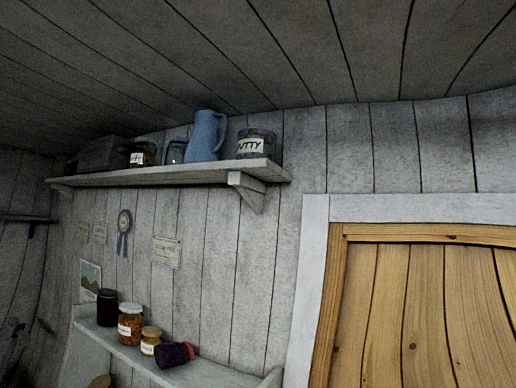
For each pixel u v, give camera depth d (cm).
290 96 67.4
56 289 131.3
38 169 144.2
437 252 53.3
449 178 50.8
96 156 87.7
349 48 43.6
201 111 72.9
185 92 68.7
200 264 80.6
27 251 137.2
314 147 69.7
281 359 62.2
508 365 45.8
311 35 41.8
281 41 44.9
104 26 40.0
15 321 109.2
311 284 62.0
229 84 63.7
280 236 70.0
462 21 34.4
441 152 52.6
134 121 90.7
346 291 63.1
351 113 65.9
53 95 66.7
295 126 73.4
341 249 61.5
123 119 88.5
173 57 51.7
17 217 118.2
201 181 81.3
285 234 69.4
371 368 55.0
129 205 102.5
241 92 67.6
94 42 44.2
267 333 65.9
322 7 34.4
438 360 49.5
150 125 94.8
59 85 60.9
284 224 70.0
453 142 51.5
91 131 101.3
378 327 56.5
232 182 62.1
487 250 48.7
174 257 85.4
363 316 59.2
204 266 79.7
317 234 63.8
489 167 47.4
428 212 51.1
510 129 47.1
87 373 86.7
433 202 50.9
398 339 53.5
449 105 53.0
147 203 97.0
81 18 38.3
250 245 73.6
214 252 78.8
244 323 69.8
